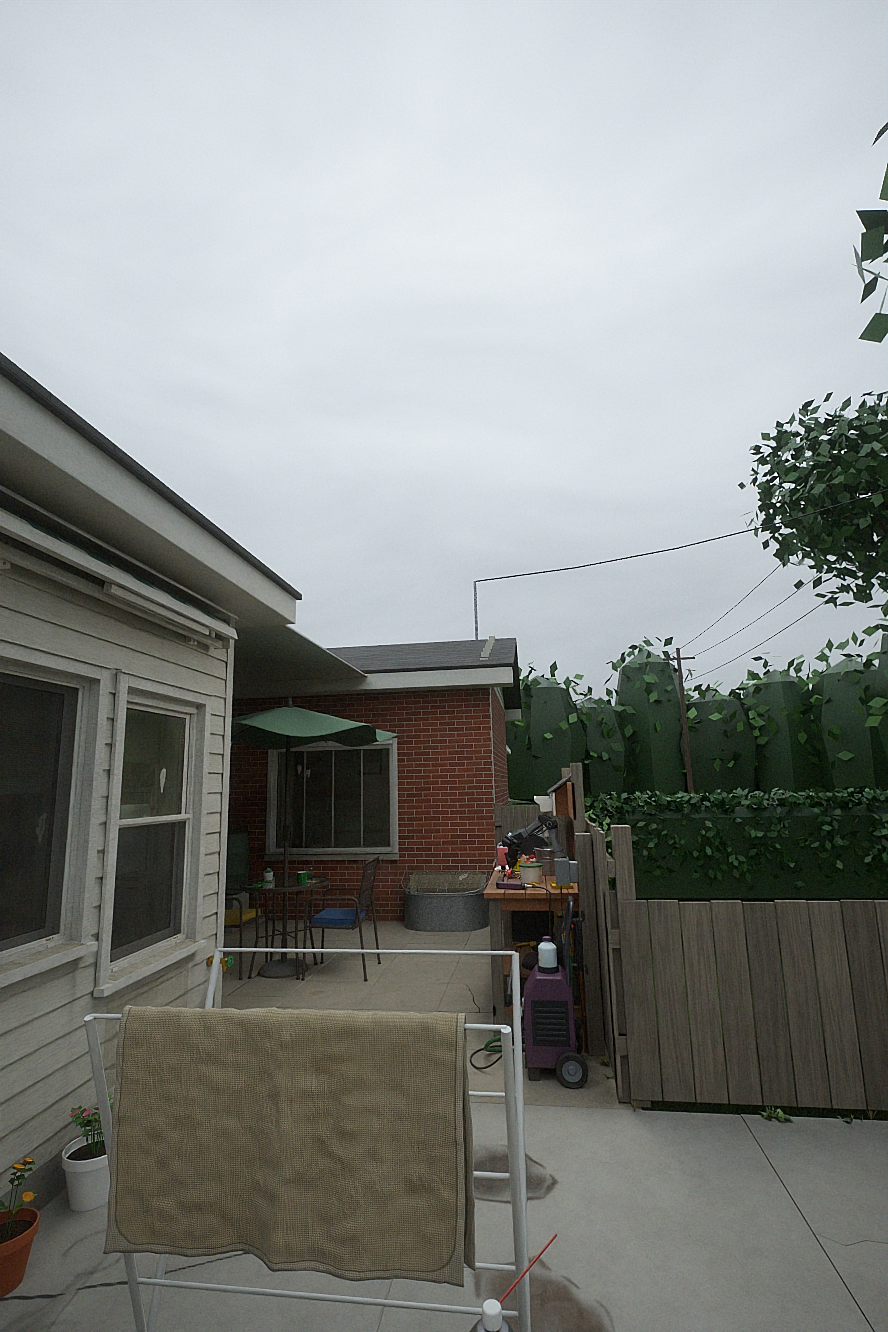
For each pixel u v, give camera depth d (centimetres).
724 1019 291.8
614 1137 268.4
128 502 254.6
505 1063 82.4
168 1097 86.1
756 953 294.6
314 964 539.9
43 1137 234.0
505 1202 228.3
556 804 450.8
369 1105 82.0
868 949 288.4
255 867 741.5
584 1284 190.4
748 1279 190.8
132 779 789.9
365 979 491.4
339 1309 183.5
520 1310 88.0
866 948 288.6
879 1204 222.6
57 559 255.5
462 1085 80.9
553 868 445.6
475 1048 362.0
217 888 368.8
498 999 374.1
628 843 312.9
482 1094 108.6
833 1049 283.6
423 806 725.8
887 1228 210.8
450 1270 77.6
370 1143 81.1
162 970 312.5
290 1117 82.9
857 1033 284.3
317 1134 82.8
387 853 720.6
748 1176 240.0
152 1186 84.4
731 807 760.6
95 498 240.3
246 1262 202.6
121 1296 190.1
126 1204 84.4
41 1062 235.3
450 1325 177.1
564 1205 226.1
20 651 231.5
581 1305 182.8
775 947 293.9
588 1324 176.2
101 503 244.6
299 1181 81.9
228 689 392.9
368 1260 78.4
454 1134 80.1
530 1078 321.3
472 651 823.7
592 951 357.4
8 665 232.0
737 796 797.6
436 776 729.6
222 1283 194.2
